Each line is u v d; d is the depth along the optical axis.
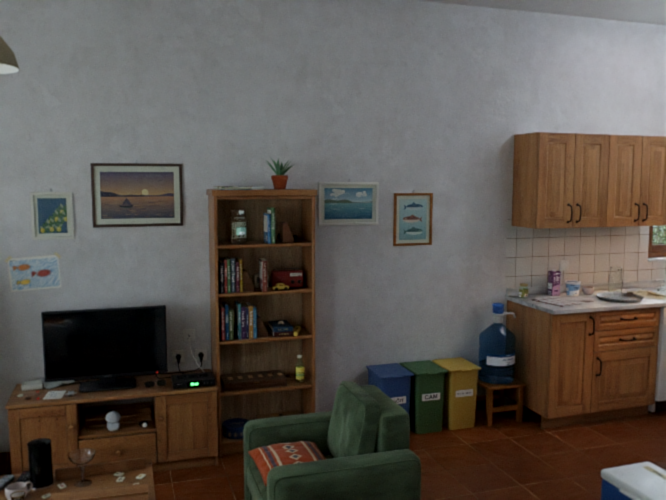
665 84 5.422
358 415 2.973
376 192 4.727
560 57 5.090
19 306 4.100
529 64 5.013
